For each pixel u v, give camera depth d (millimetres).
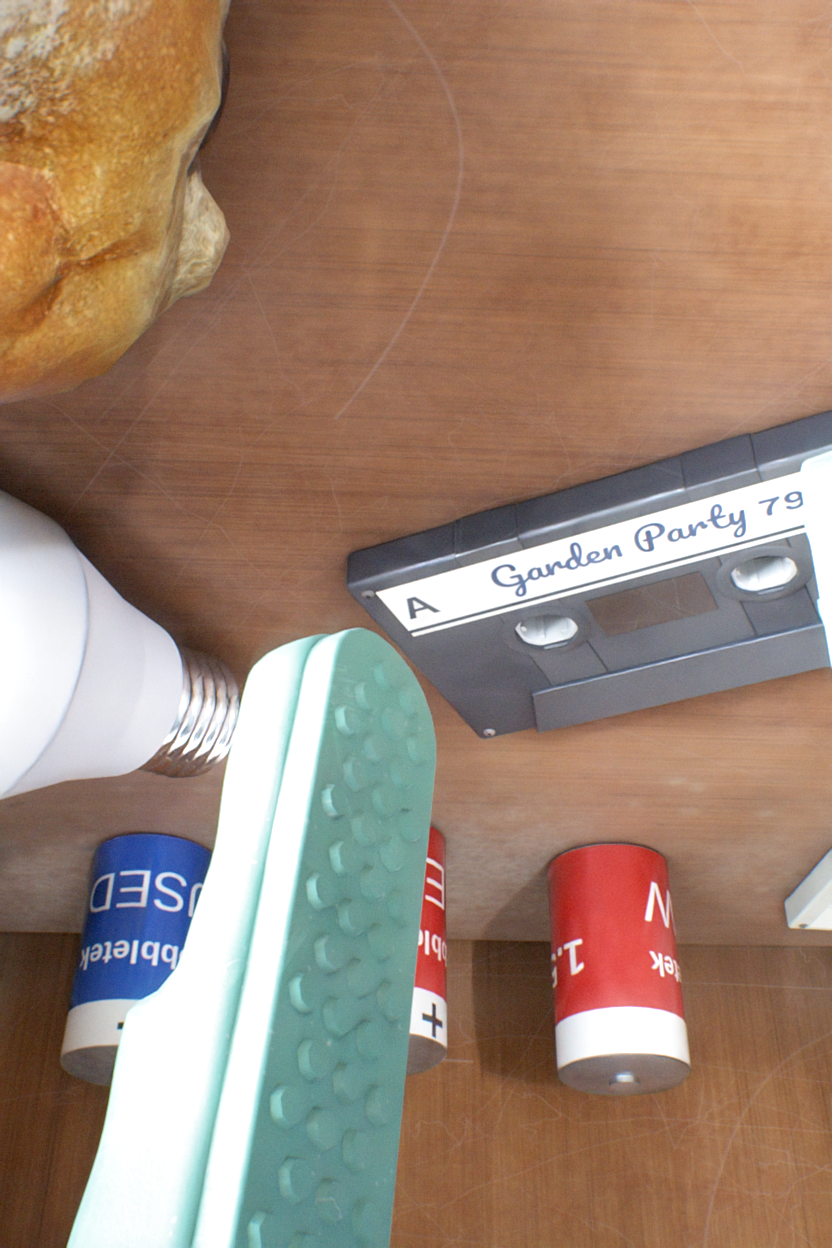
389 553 244
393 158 179
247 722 113
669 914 349
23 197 129
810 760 317
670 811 339
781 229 189
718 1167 375
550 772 322
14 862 365
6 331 139
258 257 193
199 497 237
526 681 271
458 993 401
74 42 118
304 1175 87
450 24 163
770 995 405
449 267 194
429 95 171
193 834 351
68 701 214
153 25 124
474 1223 363
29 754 213
